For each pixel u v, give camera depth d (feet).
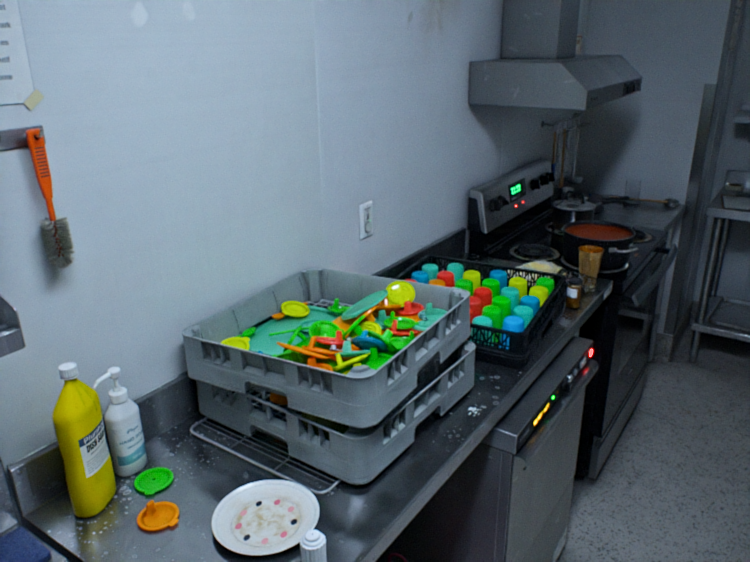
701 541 7.701
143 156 4.254
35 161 3.563
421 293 5.321
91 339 4.200
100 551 3.694
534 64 7.301
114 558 3.643
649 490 8.562
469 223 8.412
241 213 5.100
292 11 5.128
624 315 7.982
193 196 4.667
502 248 8.723
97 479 3.921
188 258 4.742
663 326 11.721
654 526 7.944
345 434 4.064
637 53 10.578
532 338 5.760
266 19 4.916
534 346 5.808
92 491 3.901
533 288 6.476
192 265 4.787
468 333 5.102
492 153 8.823
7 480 3.910
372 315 4.940
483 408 5.028
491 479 5.329
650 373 11.452
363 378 3.846
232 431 4.788
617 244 7.721
